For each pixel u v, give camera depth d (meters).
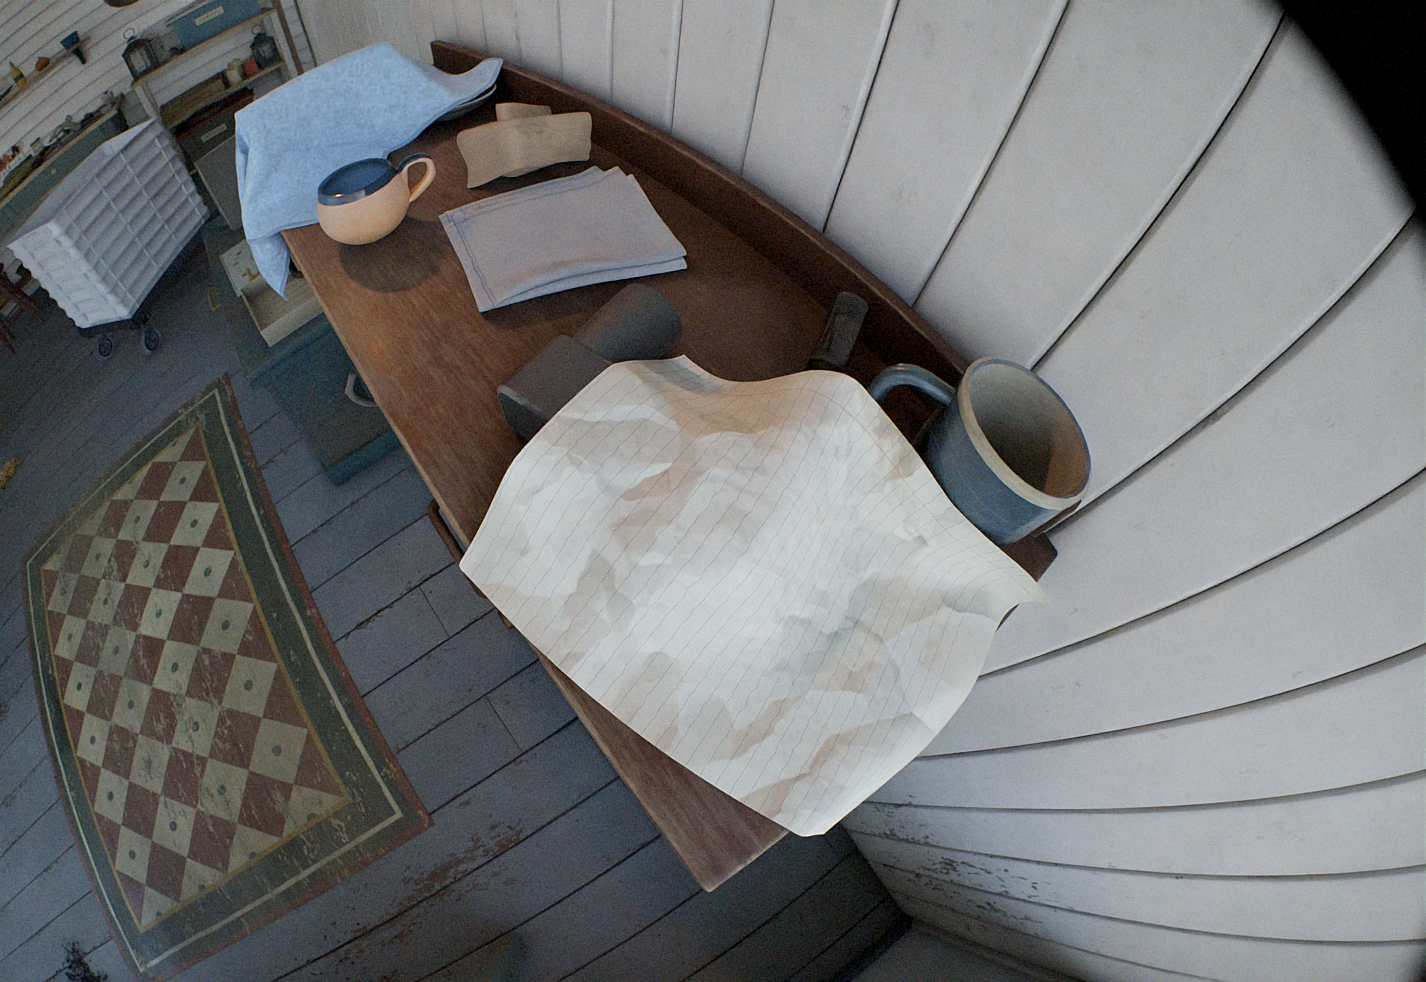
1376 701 0.076
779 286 0.349
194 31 1.130
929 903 0.831
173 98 1.503
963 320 0.275
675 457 0.255
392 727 1.119
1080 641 0.320
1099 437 0.230
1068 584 0.307
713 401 0.296
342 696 1.135
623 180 0.365
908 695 0.263
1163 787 0.270
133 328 1.354
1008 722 0.438
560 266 0.328
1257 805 0.177
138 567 1.229
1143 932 0.318
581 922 1.003
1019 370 0.211
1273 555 0.142
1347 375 0.061
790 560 0.257
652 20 0.274
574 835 1.057
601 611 0.262
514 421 0.294
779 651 0.267
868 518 0.278
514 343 0.330
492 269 0.343
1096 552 0.271
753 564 0.245
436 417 0.313
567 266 0.327
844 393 0.257
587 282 0.339
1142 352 0.175
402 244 0.367
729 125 0.314
